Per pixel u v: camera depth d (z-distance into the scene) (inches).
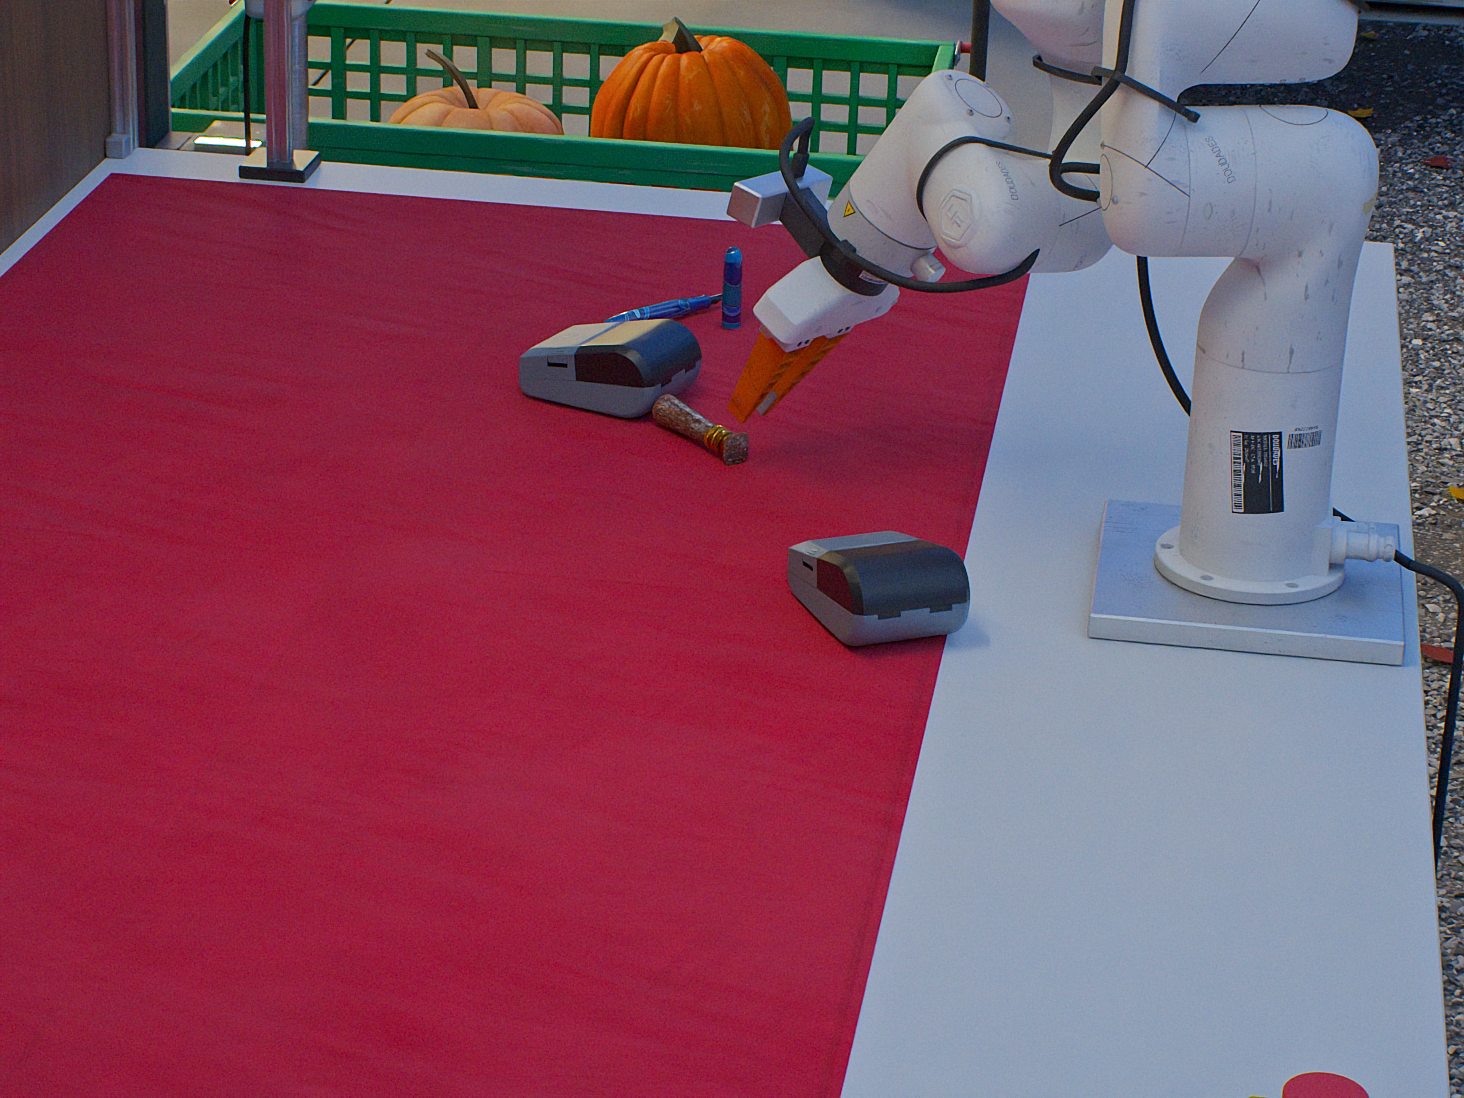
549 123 185.23
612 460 100.94
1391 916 77.87
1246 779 83.78
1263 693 88.17
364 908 76.65
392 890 77.42
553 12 276.19
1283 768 84.37
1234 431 90.47
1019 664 89.28
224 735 84.09
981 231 91.26
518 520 96.69
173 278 114.13
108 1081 69.94
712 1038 72.17
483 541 95.28
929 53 189.20
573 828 80.34
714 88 175.95
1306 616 90.86
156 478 98.61
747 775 83.06
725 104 175.72
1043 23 90.79
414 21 192.24
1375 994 74.73
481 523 96.42
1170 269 118.32
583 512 97.36
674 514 97.44
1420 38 278.39
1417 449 196.66
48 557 93.37
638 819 80.85
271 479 98.81
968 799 82.37
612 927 76.23
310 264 115.84
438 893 77.36
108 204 120.94
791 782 82.80
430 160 171.99
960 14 279.65
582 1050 71.58
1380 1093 71.12
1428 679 169.09
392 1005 72.95
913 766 83.77
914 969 75.07
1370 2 287.27
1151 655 90.03
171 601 91.05
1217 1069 71.76
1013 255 91.80
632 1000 73.45
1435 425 199.92
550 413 104.18
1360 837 81.25
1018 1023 73.17
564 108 193.18
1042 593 93.39
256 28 193.56
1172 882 78.98
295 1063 70.77
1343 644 89.83
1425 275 224.50
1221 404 90.48
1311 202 87.83
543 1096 69.95
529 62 262.77
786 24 275.14
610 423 103.59
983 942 76.22
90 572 92.57
